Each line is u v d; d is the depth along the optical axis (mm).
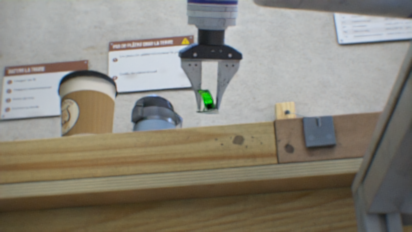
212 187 1157
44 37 2164
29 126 2033
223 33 1678
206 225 1161
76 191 1154
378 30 2103
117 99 2056
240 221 1161
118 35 2152
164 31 2149
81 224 1173
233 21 1666
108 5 2201
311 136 1167
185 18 2165
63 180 1164
